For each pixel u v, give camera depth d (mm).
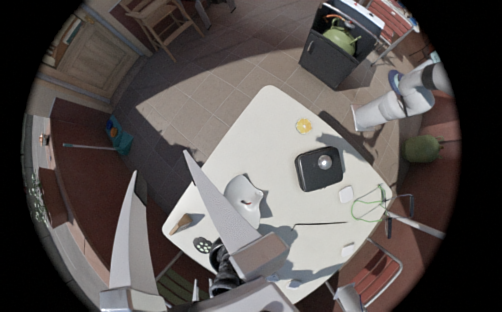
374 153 1110
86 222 532
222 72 1325
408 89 176
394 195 1039
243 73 1299
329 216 470
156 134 1381
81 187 677
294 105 505
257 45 1298
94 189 793
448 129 473
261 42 1294
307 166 415
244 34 1322
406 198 862
